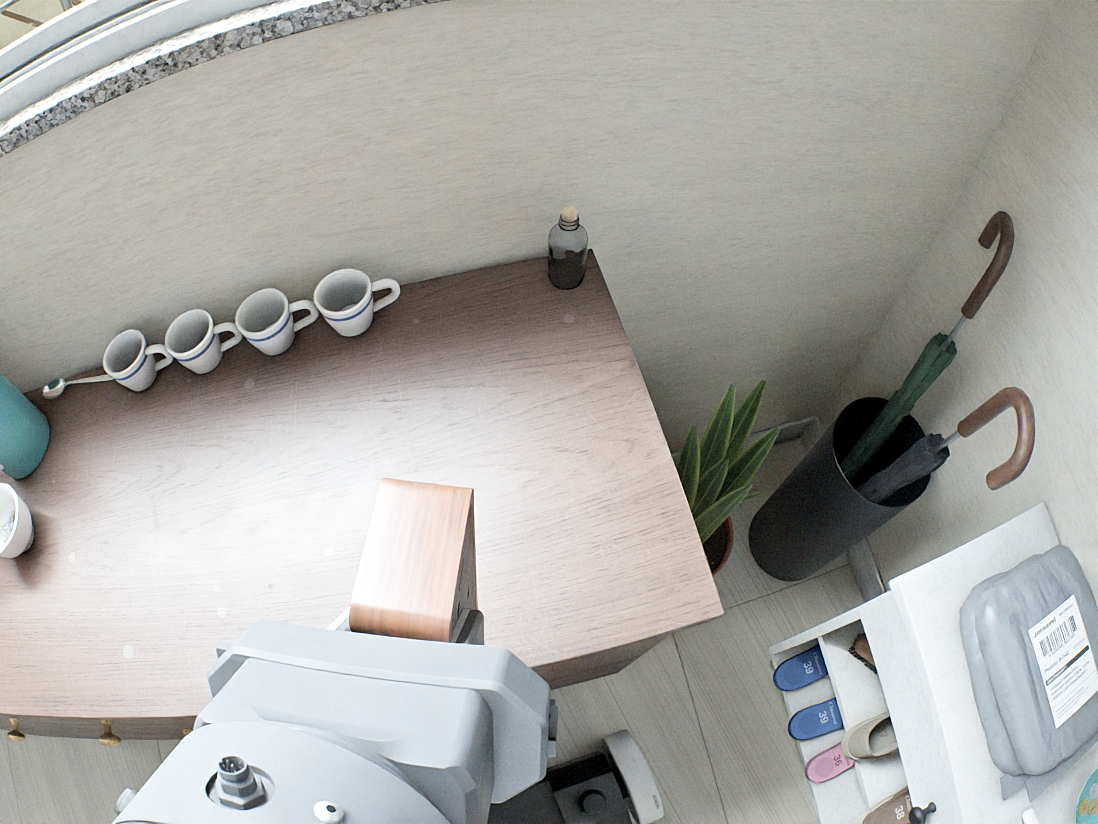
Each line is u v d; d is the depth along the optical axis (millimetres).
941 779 568
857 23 491
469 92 504
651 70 522
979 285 703
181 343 616
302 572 529
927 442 734
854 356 1173
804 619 1269
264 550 537
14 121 340
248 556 534
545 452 587
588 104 545
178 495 560
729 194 695
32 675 452
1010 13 466
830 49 520
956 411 904
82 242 493
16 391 531
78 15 331
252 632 194
